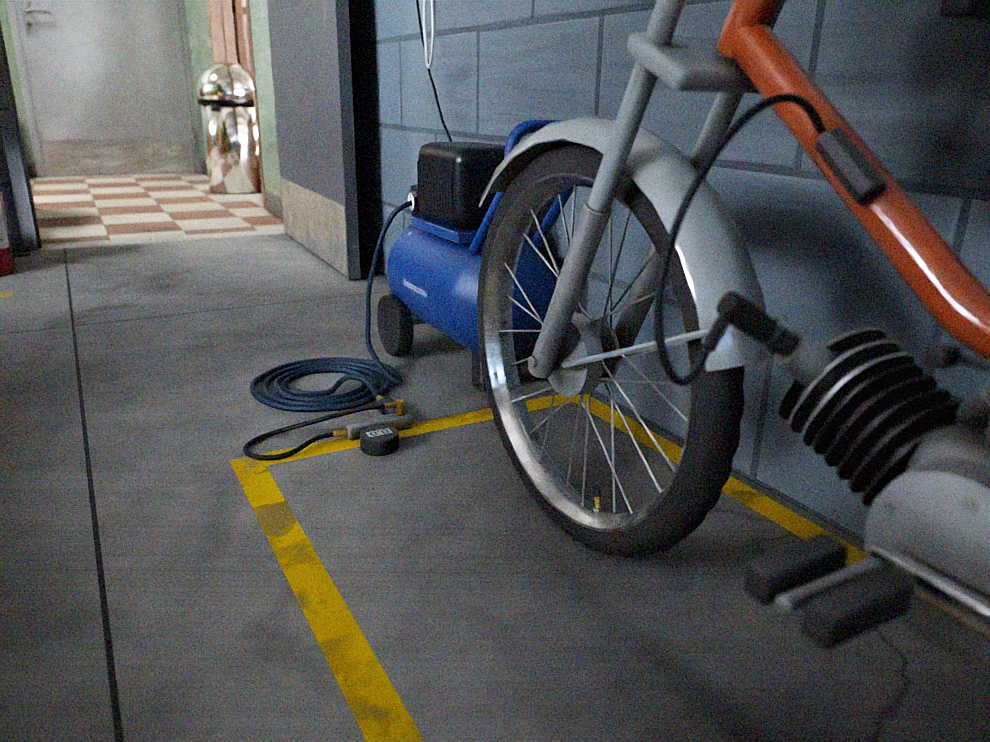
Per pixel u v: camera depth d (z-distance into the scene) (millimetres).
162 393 1577
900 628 917
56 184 4898
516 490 1219
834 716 784
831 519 1139
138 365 1733
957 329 556
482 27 1818
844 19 1000
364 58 2508
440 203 1578
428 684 815
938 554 515
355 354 1836
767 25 688
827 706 796
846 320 1064
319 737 745
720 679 830
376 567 1014
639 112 754
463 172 1499
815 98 642
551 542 1079
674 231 588
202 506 1153
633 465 1310
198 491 1196
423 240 1675
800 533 1114
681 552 1062
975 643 507
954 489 507
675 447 1380
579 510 1058
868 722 777
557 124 941
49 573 987
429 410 1520
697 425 800
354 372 1689
